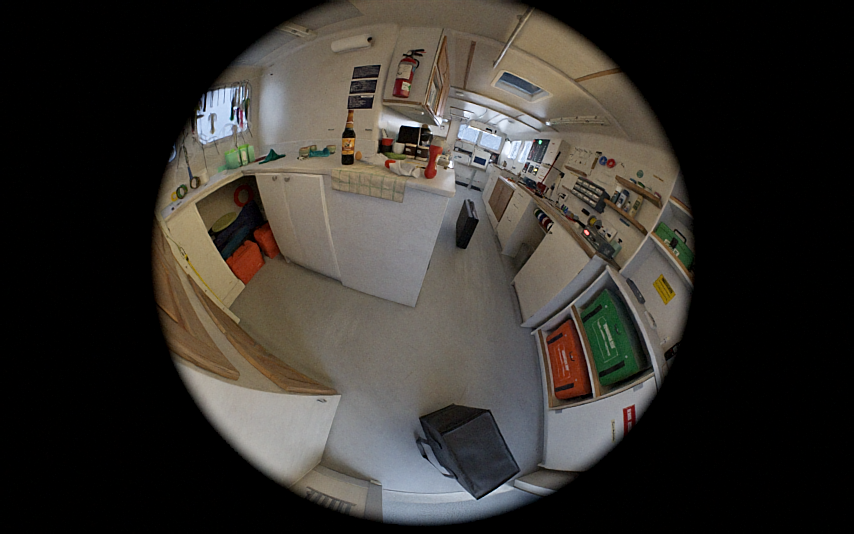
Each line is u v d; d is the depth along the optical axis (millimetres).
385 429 518
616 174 659
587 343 566
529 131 2284
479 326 1151
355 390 657
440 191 583
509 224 1908
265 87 479
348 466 277
